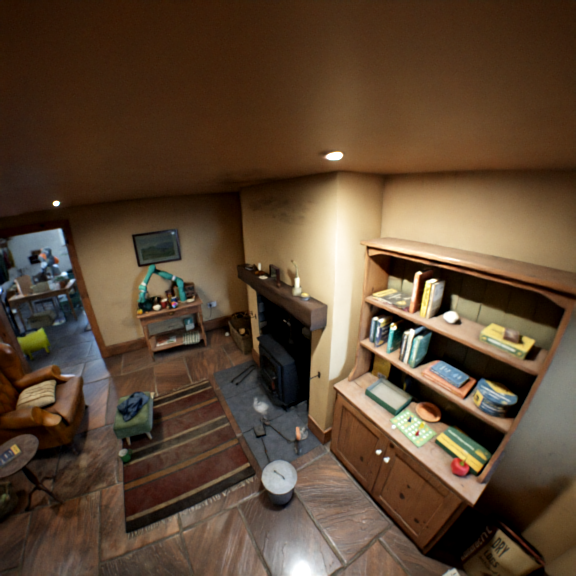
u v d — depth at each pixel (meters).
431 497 1.036
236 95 0.306
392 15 0.146
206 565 1.150
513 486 0.980
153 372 3.003
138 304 3.026
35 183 0.734
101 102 0.266
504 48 0.158
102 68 0.193
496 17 0.124
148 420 1.951
